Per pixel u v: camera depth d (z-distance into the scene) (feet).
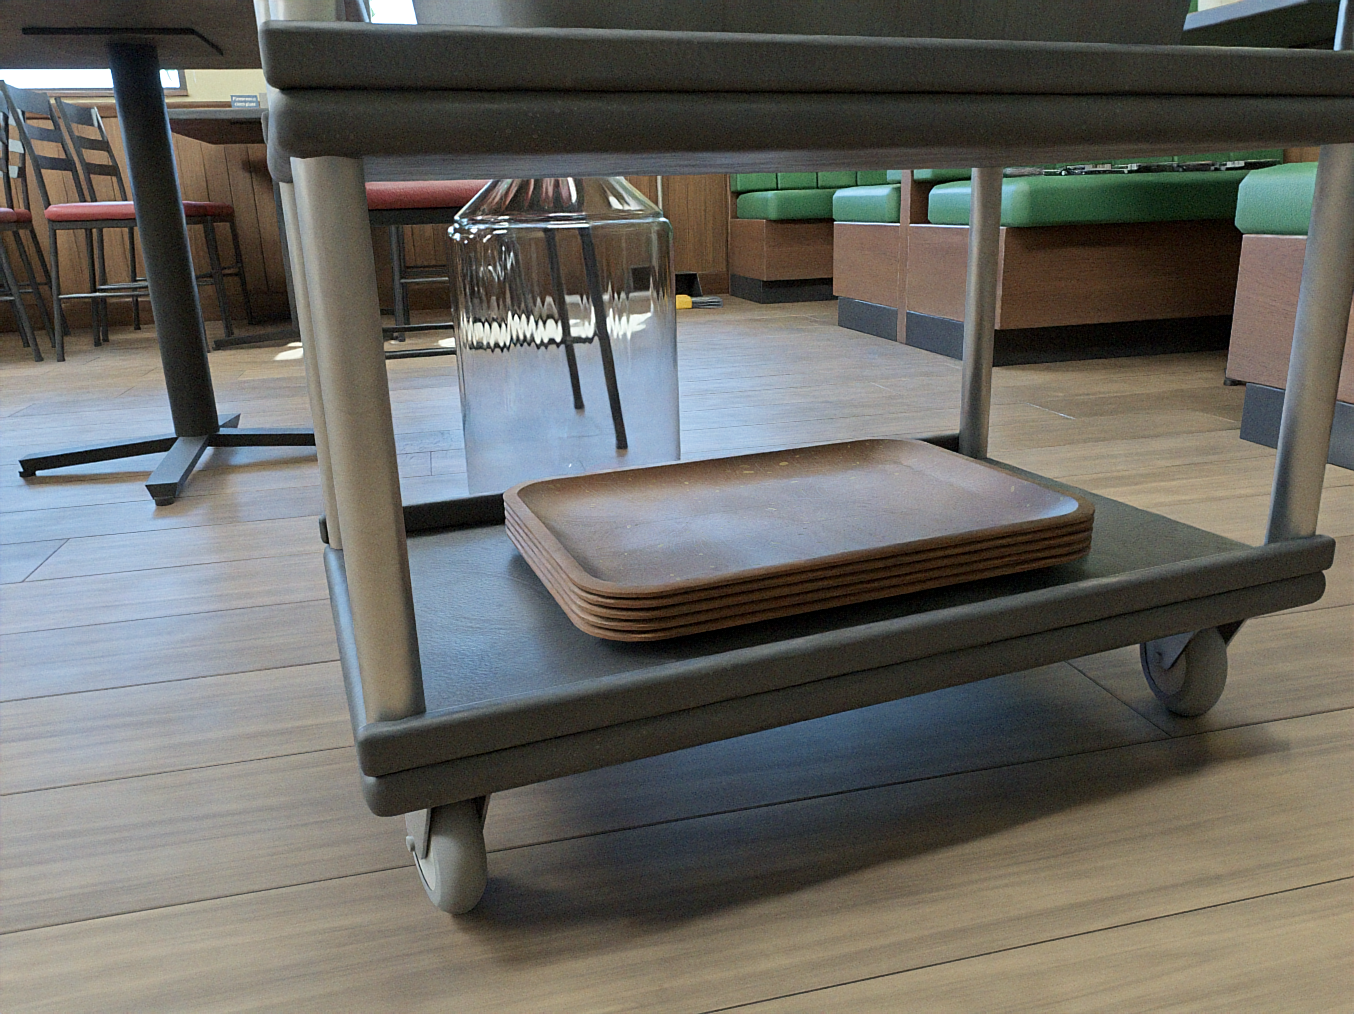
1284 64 2.024
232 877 2.256
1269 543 2.509
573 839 2.350
